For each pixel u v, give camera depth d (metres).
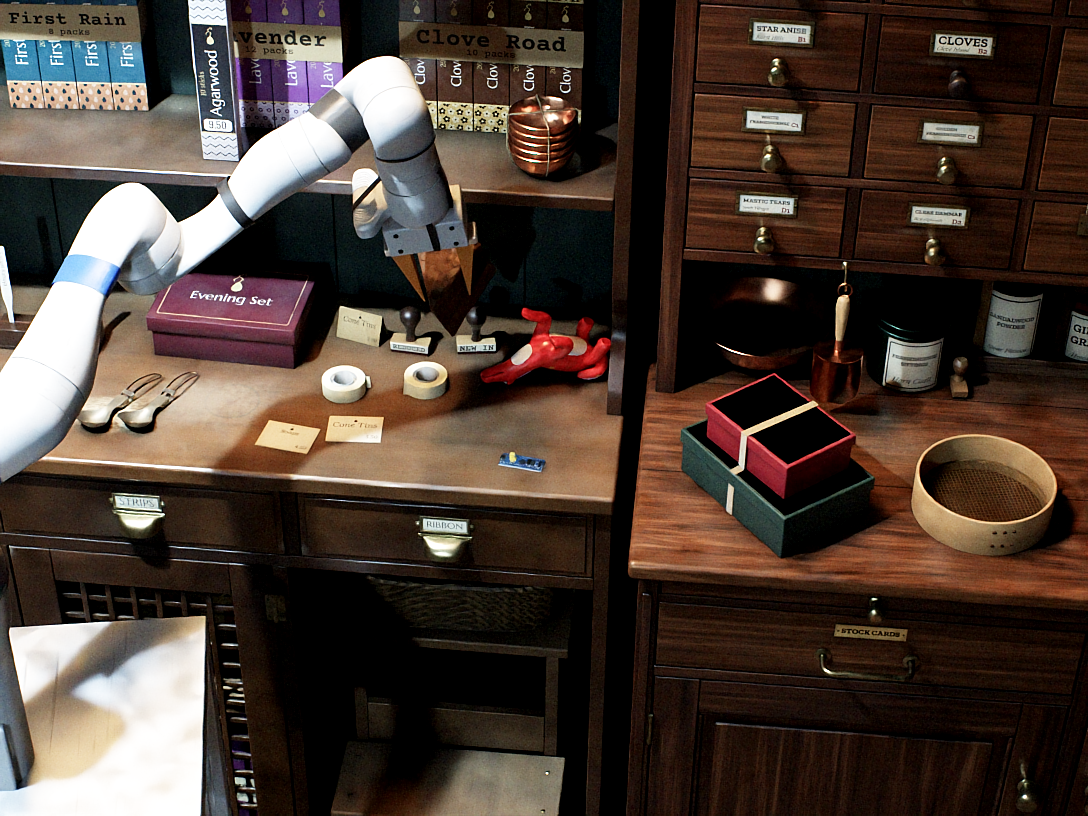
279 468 2.536
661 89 2.616
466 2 2.483
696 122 2.364
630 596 3.160
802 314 2.706
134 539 2.633
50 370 2.124
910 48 2.281
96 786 2.218
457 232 2.385
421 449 2.570
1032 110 2.314
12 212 2.797
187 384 2.666
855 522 2.413
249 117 2.583
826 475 2.374
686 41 2.301
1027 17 2.245
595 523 2.548
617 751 3.337
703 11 2.277
